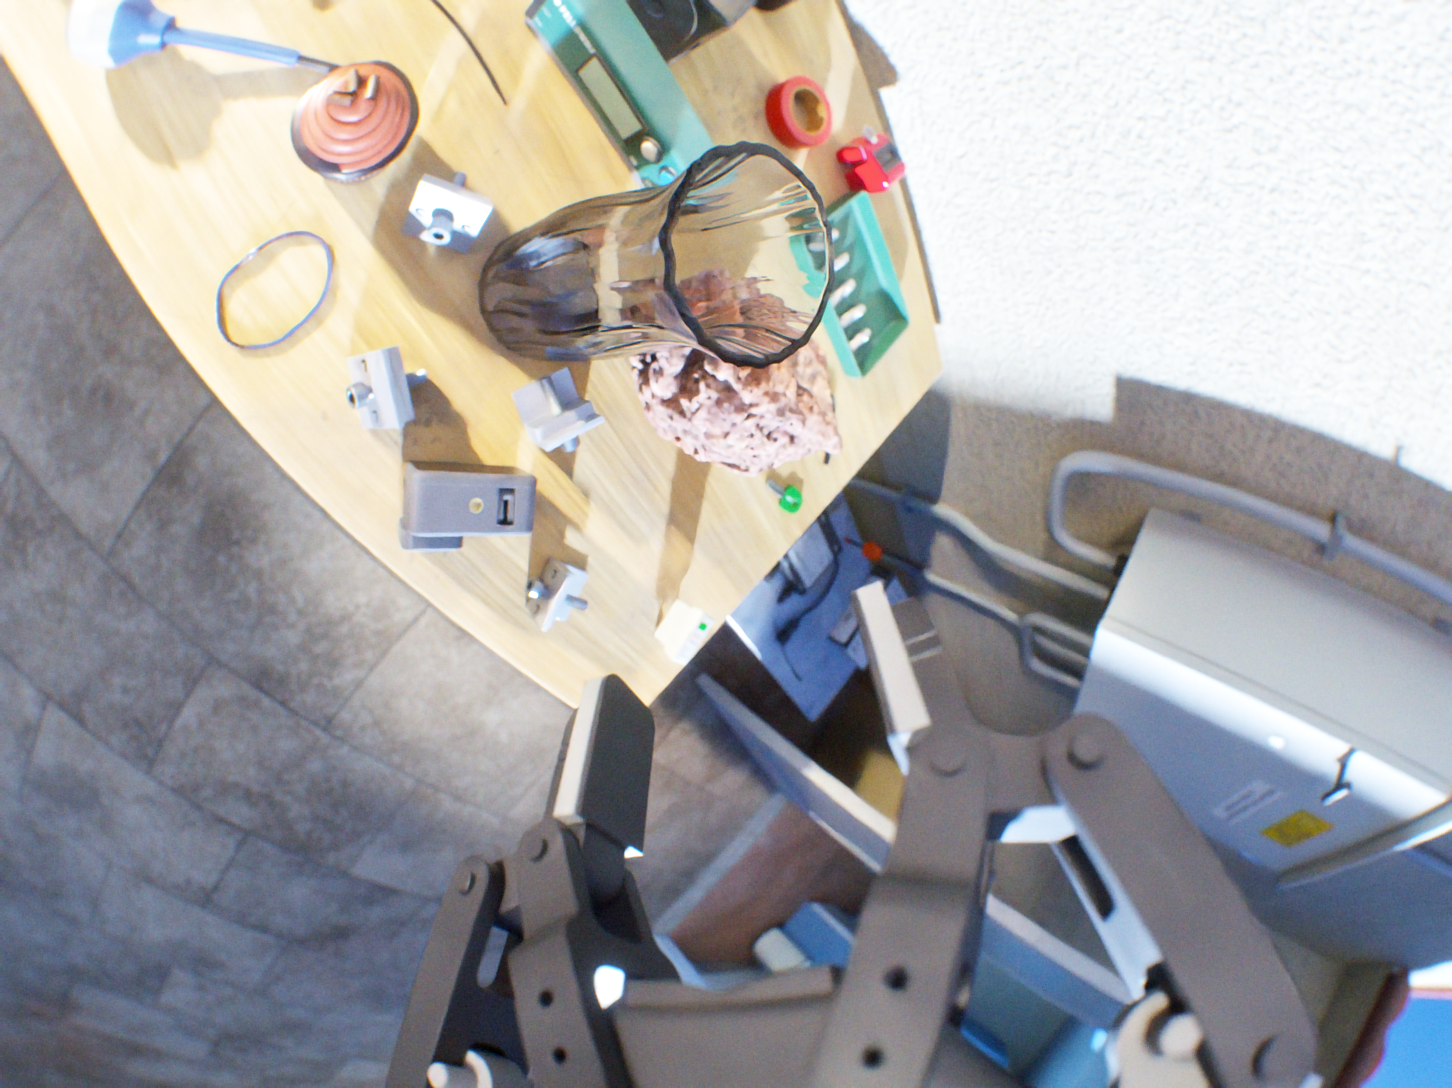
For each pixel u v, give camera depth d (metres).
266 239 0.161
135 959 0.412
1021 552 0.740
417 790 1.049
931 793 0.062
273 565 0.717
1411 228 0.119
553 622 0.358
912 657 0.087
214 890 0.661
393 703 0.959
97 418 0.390
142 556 0.514
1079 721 0.060
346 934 0.962
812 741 2.266
